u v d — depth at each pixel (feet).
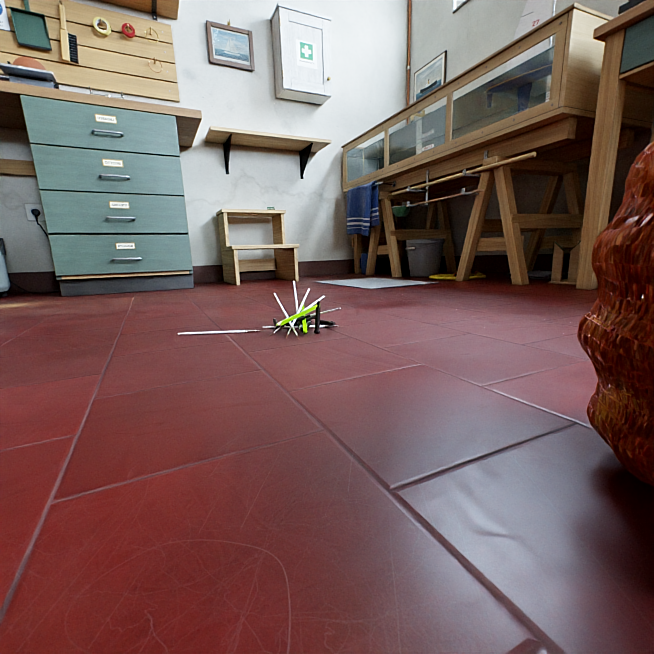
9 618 0.541
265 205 8.101
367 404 1.224
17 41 5.950
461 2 7.737
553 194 5.915
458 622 0.506
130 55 6.619
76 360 1.916
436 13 8.103
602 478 0.803
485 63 4.946
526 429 1.023
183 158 7.257
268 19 7.531
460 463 0.871
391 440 0.986
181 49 6.961
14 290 6.465
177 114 5.679
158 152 5.651
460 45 7.622
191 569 0.605
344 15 8.191
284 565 0.604
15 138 6.161
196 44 7.053
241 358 1.836
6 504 0.792
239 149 7.680
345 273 9.254
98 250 5.520
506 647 0.474
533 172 5.488
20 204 6.317
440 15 8.010
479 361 1.650
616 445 0.729
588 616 0.511
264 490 0.796
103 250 5.547
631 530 0.659
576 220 5.528
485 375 1.466
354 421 1.104
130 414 1.217
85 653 0.488
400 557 0.612
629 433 0.701
